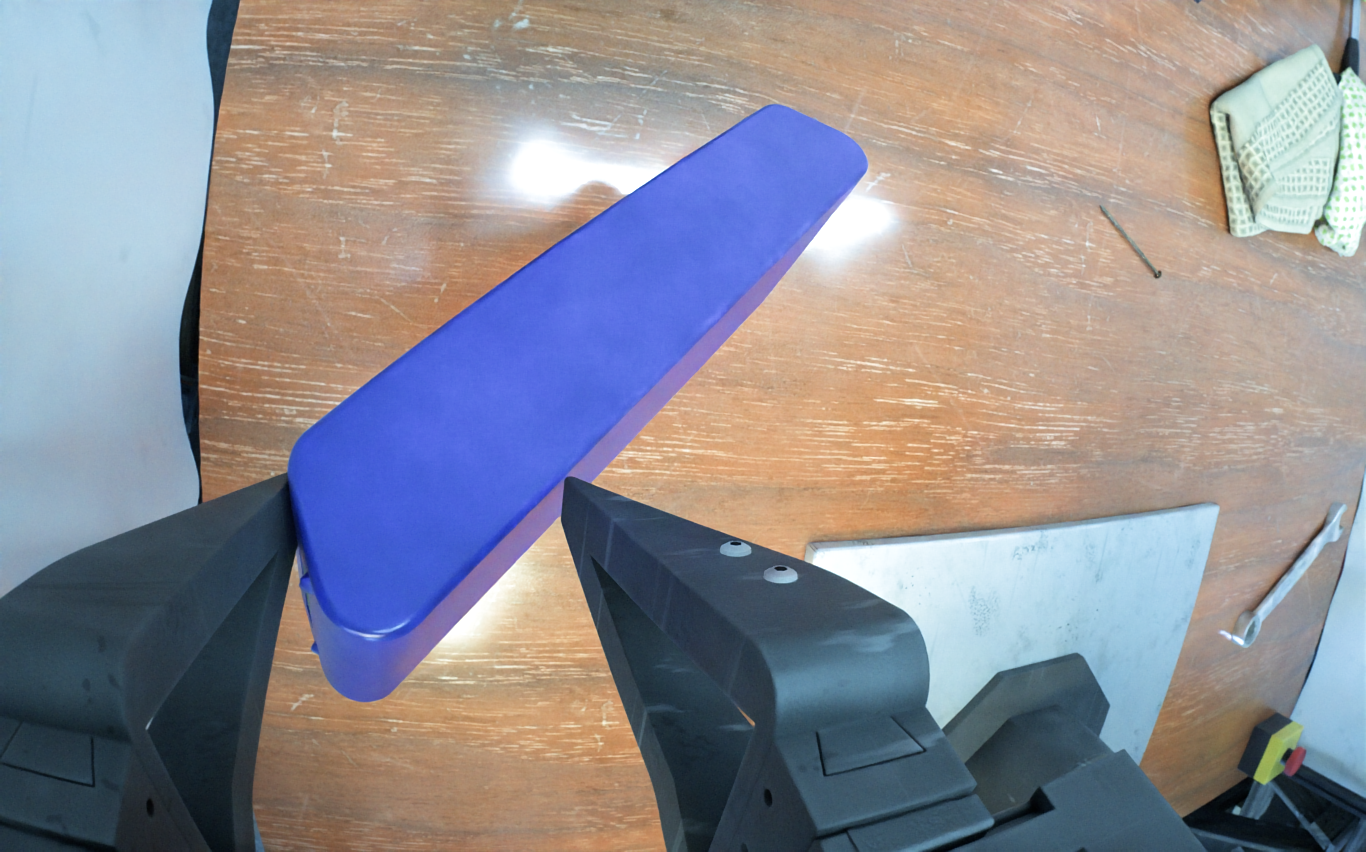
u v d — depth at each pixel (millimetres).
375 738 368
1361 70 643
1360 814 586
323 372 342
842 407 437
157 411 282
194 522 88
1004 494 489
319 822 360
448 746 383
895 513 460
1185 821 1744
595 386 149
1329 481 687
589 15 363
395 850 378
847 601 87
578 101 367
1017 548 483
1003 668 497
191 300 932
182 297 308
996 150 453
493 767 394
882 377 444
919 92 430
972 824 65
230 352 324
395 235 346
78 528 190
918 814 66
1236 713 687
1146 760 623
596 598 125
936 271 448
